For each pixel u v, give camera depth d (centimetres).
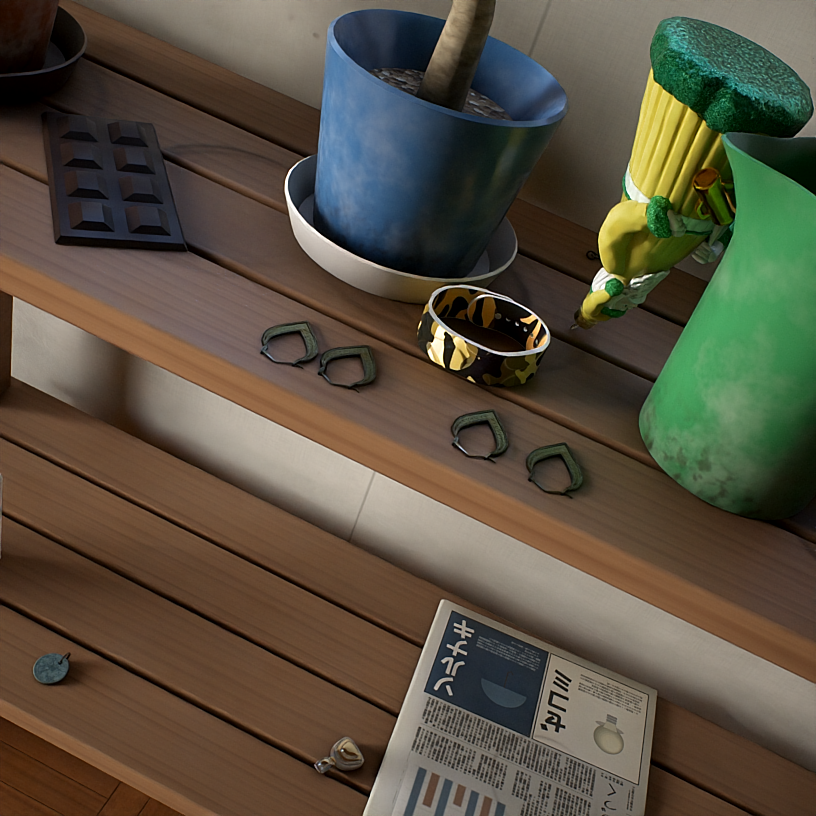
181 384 90.5
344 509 91.9
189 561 82.8
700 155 43.1
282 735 73.1
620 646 89.0
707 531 44.6
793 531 46.9
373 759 73.7
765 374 41.5
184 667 75.1
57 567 78.6
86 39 59.9
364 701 77.3
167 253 49.1
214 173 56.5
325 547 88.2
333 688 77.4
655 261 47.8
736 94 40.9
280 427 89.0
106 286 45.7
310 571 85.6
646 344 55.6
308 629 80.9
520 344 51.9
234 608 80.4
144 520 84.7
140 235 48.9
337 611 83.2
